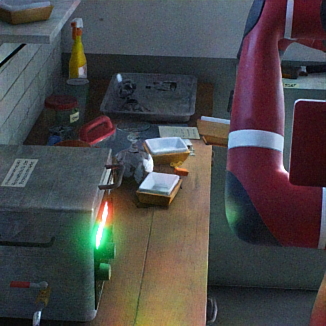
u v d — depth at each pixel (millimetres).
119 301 1918
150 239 2190
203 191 2463
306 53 3337
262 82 1676
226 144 2223
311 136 1540
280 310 3567
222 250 3681
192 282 1999
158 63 3393
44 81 3075
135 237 2199
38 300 1721
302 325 3467
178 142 2689
